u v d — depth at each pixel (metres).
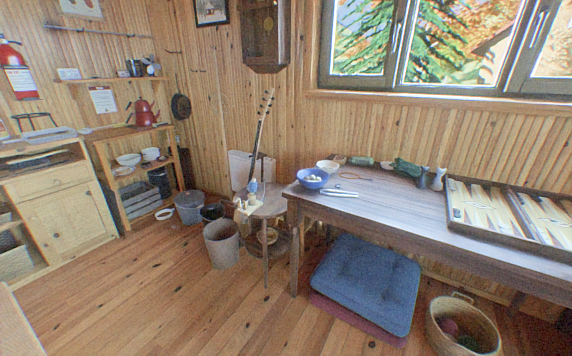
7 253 1.380
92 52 1.781
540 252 0.721
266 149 1.916
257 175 1.942
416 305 1.345
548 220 0.869
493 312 1.306
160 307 1.331
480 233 0.787
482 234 0.785
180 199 1.938
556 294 0.686
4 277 1.401
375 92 1.358
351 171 1.297
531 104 0.973
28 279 1.458
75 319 1.267
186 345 1.149
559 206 0.958
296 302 1.361
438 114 1.199
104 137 1.711
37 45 1.538
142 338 1.179
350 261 1.377
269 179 1.884
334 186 1.131
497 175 1.159
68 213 1.559
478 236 0.794
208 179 2.506
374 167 1.349
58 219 1.521
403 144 1.340
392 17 1.196
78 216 1.611
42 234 1.463
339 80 1.441
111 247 1.777
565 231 0.811
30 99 1.475
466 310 1.186
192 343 1.157
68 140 1.460
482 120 1.114
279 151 1.853
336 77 1.448
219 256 1.521
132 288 1.446
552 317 1.238
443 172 1.059
